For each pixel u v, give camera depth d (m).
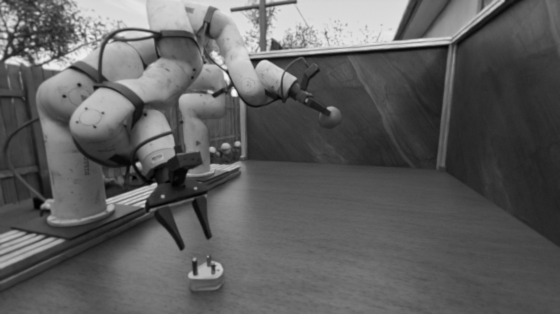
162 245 0.561
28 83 2.850
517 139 0.710
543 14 0.630
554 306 0.379
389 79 1.328
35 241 0.503
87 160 0.565
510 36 0.768
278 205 0.806
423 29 4.892
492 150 0.839
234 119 7.617
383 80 1.337
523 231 0.621
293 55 1.429
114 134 0.439
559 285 0.425
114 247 0.553
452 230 0.628
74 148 0.545
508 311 0.369
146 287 0.424
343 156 1.461
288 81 0.800
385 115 1.362
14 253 0.454
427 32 4.850
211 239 0.587
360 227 0.647
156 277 0.450
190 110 0.950
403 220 0.688
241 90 0.773
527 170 0.661
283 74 0.778
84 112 0.423
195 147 0.977
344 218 0.703
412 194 0.912
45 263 0.472
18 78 2.820
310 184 1.049
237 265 0.485
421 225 0.657
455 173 1.148
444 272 0.461
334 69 1.399
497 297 0.398
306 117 1.486
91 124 0.417
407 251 0.532
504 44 0.798
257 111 1.568
